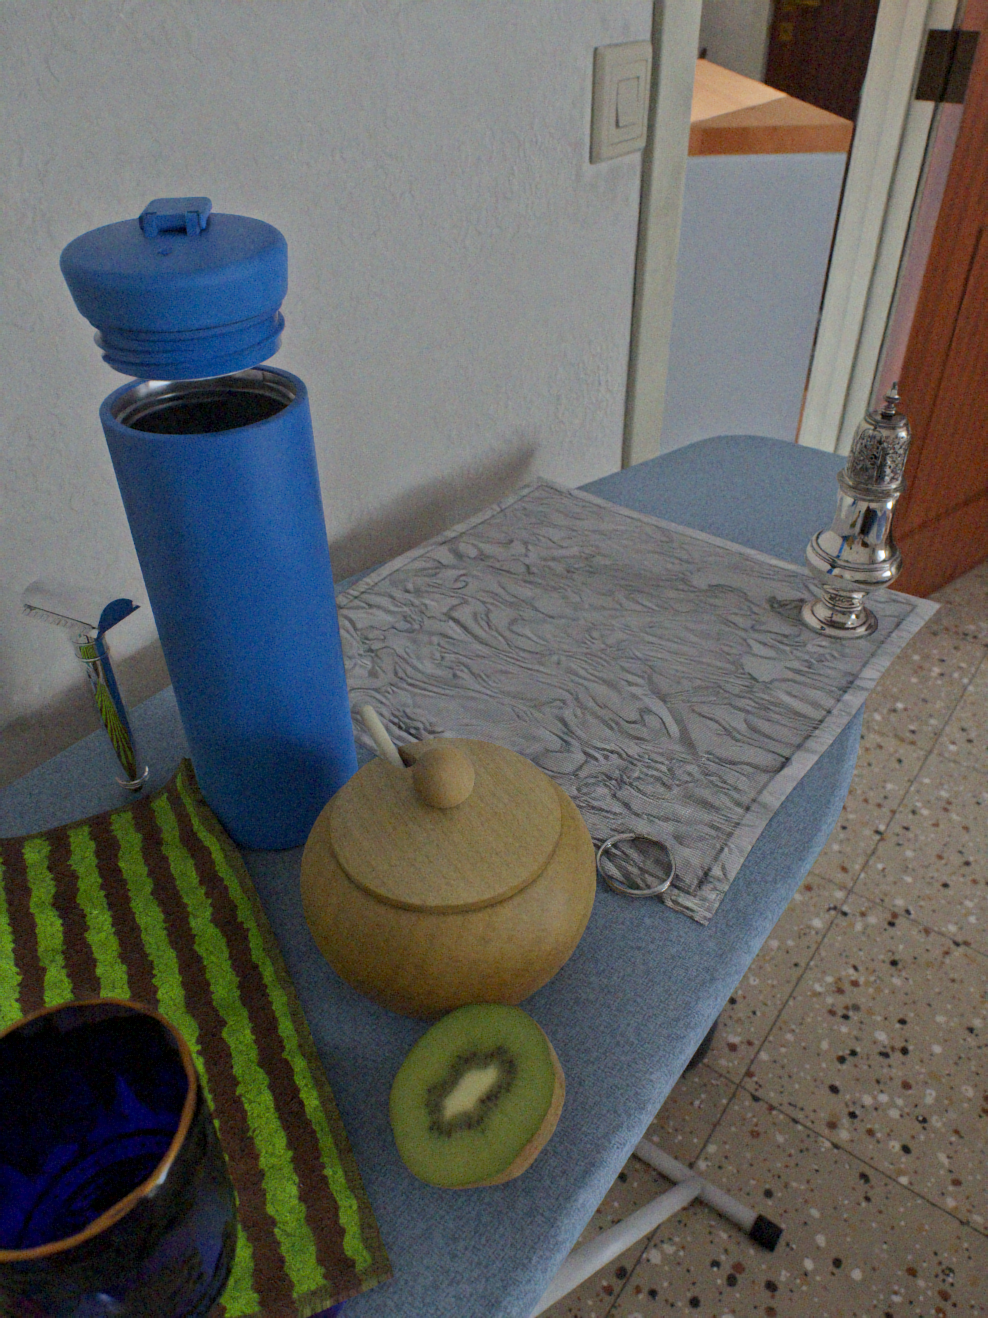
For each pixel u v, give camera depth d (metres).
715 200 1.141
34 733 0.555
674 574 0.626
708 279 1.195
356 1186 0.316
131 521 0.354
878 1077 1.279
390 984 0.327
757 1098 1.258
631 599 0.604
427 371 0.722
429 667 0.550
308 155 0.567
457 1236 0.310
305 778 0.421
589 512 0.694
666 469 0.750
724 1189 1.168
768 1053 1.309
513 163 0.718
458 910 0.322
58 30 0.434
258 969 0.386
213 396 0.382
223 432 0.324
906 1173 1.180
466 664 0.552
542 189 0.757
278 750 0.405
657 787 0.470
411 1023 0.371
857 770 1.747
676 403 1.288
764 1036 1.329
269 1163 0.322
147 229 0.313
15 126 0.434
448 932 0.320
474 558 0.645
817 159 1.123
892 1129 1.224
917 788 1.709
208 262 0.298
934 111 1.454
